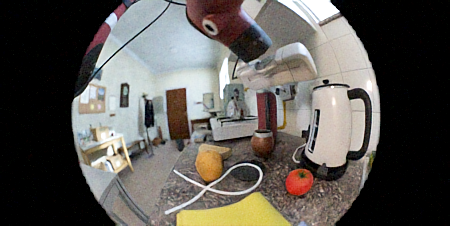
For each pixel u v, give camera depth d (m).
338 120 0.091
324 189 0.067
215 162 0.188
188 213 0.080
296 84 0.166
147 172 1.095
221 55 2.372
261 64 0.180
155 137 2.707
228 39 0.123
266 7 0.135
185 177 0.187
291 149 0.288
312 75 0.112
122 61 0.968
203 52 2.396
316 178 0.109
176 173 0.205
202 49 2.227
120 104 1.173
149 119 2.095
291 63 0.127
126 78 1.297
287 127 0.501
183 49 2.035
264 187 0.147
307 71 0.114
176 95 3.185
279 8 0.121
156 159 1.643
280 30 0.239
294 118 0.442
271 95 0.342
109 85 0.749
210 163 0.182
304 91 0.351
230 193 0.140
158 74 2.939
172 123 3.214
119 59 0.837
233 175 0.197
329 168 0.091
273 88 0.241
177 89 3.177
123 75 1.155
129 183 0.629
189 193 0.139
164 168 1.358
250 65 0.207
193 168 0.239
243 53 0.142
